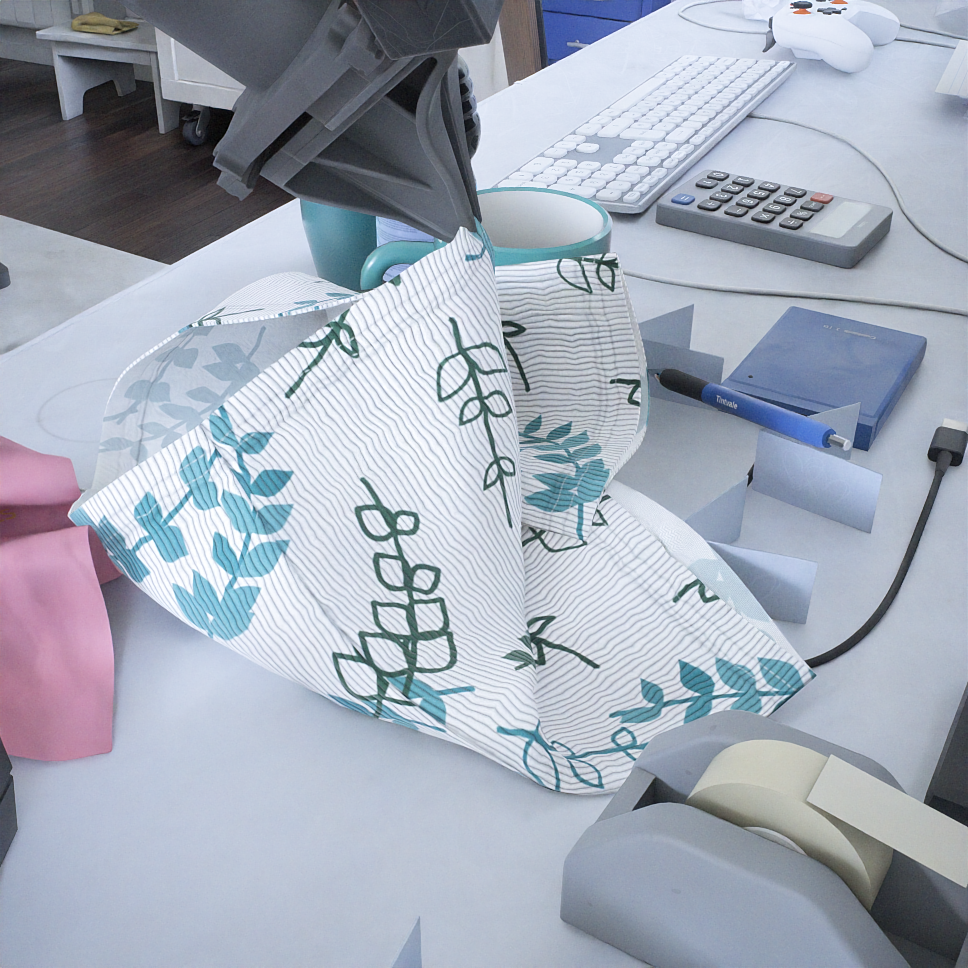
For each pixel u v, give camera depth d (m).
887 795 0.323
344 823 0.399
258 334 0.616
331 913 0.370
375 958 0.357
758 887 0.314
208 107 3.324
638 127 0.982
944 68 1.199
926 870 0.339
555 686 0.448
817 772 0.328
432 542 0.454
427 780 0.415
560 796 0.410
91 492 0.518
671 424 0.614
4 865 0.382
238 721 0.437
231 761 0.421
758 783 0.325
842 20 1.167
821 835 0.321
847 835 0.318
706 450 0.594
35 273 0.849
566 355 0.551
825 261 0.784
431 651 0.430
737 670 0.448
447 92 0.419
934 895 0.341
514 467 0.477
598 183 0.866
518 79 1.968
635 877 0.337
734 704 0.438
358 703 0.424
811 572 0.471
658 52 1.228
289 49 0.374
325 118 0.388
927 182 0.919
